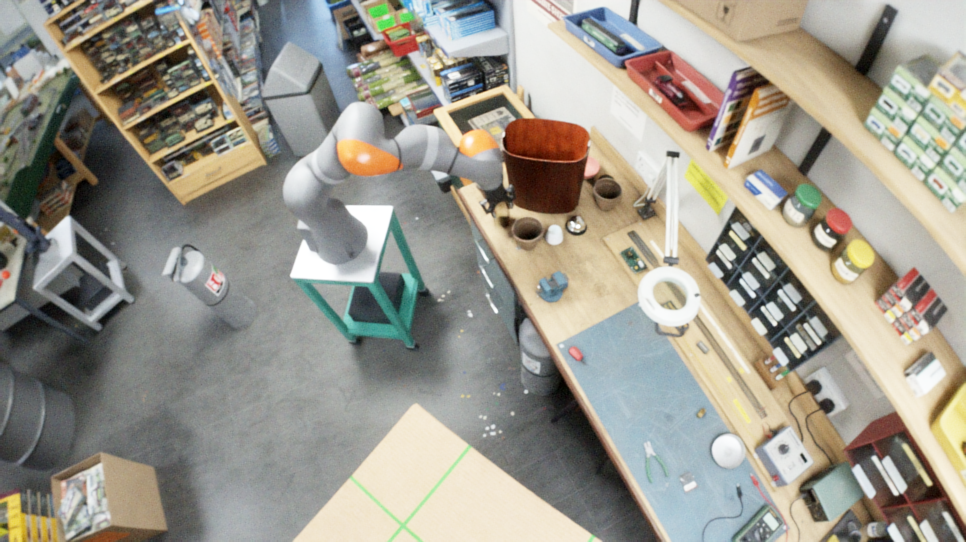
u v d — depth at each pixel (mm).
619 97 1627
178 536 1856
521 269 1627
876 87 677
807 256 848
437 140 1290
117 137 3883
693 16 809
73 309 2321
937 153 497
